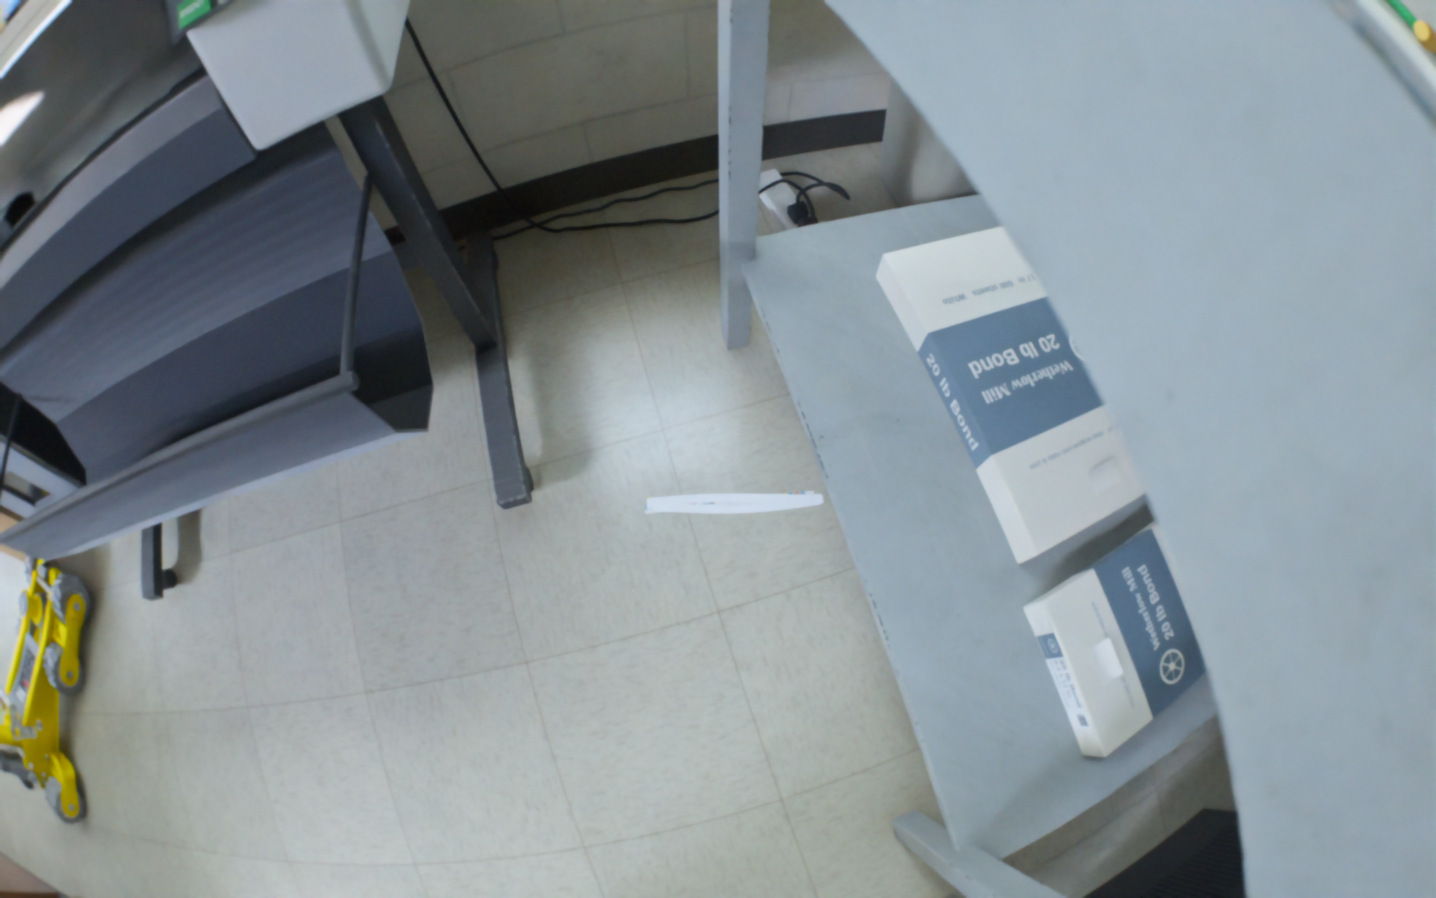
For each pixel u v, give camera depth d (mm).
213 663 789
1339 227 80
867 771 786
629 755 795
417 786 748
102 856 499
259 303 634
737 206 742
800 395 768
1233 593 137
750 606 892
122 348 553
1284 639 114
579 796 764
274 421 464
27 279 299
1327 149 76
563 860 717
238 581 862
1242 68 91
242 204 511
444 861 697
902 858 723
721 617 885
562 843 729
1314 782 92
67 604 691
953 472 728
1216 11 89
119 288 484
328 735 766
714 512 950
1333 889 66
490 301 1008
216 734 730
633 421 1012
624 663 853
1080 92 152
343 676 813
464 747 784
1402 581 71
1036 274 209
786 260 854
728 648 866
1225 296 124
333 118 795
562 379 1042
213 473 494
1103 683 565
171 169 346
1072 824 725
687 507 953
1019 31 165
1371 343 78
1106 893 621
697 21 902
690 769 788
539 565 910
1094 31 134
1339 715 88
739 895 702
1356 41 54
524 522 938
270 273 607
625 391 1034
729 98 583
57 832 462
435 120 898
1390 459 76
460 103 890
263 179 501
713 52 973
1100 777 561
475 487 959
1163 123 125
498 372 951
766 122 1168
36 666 568
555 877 703
